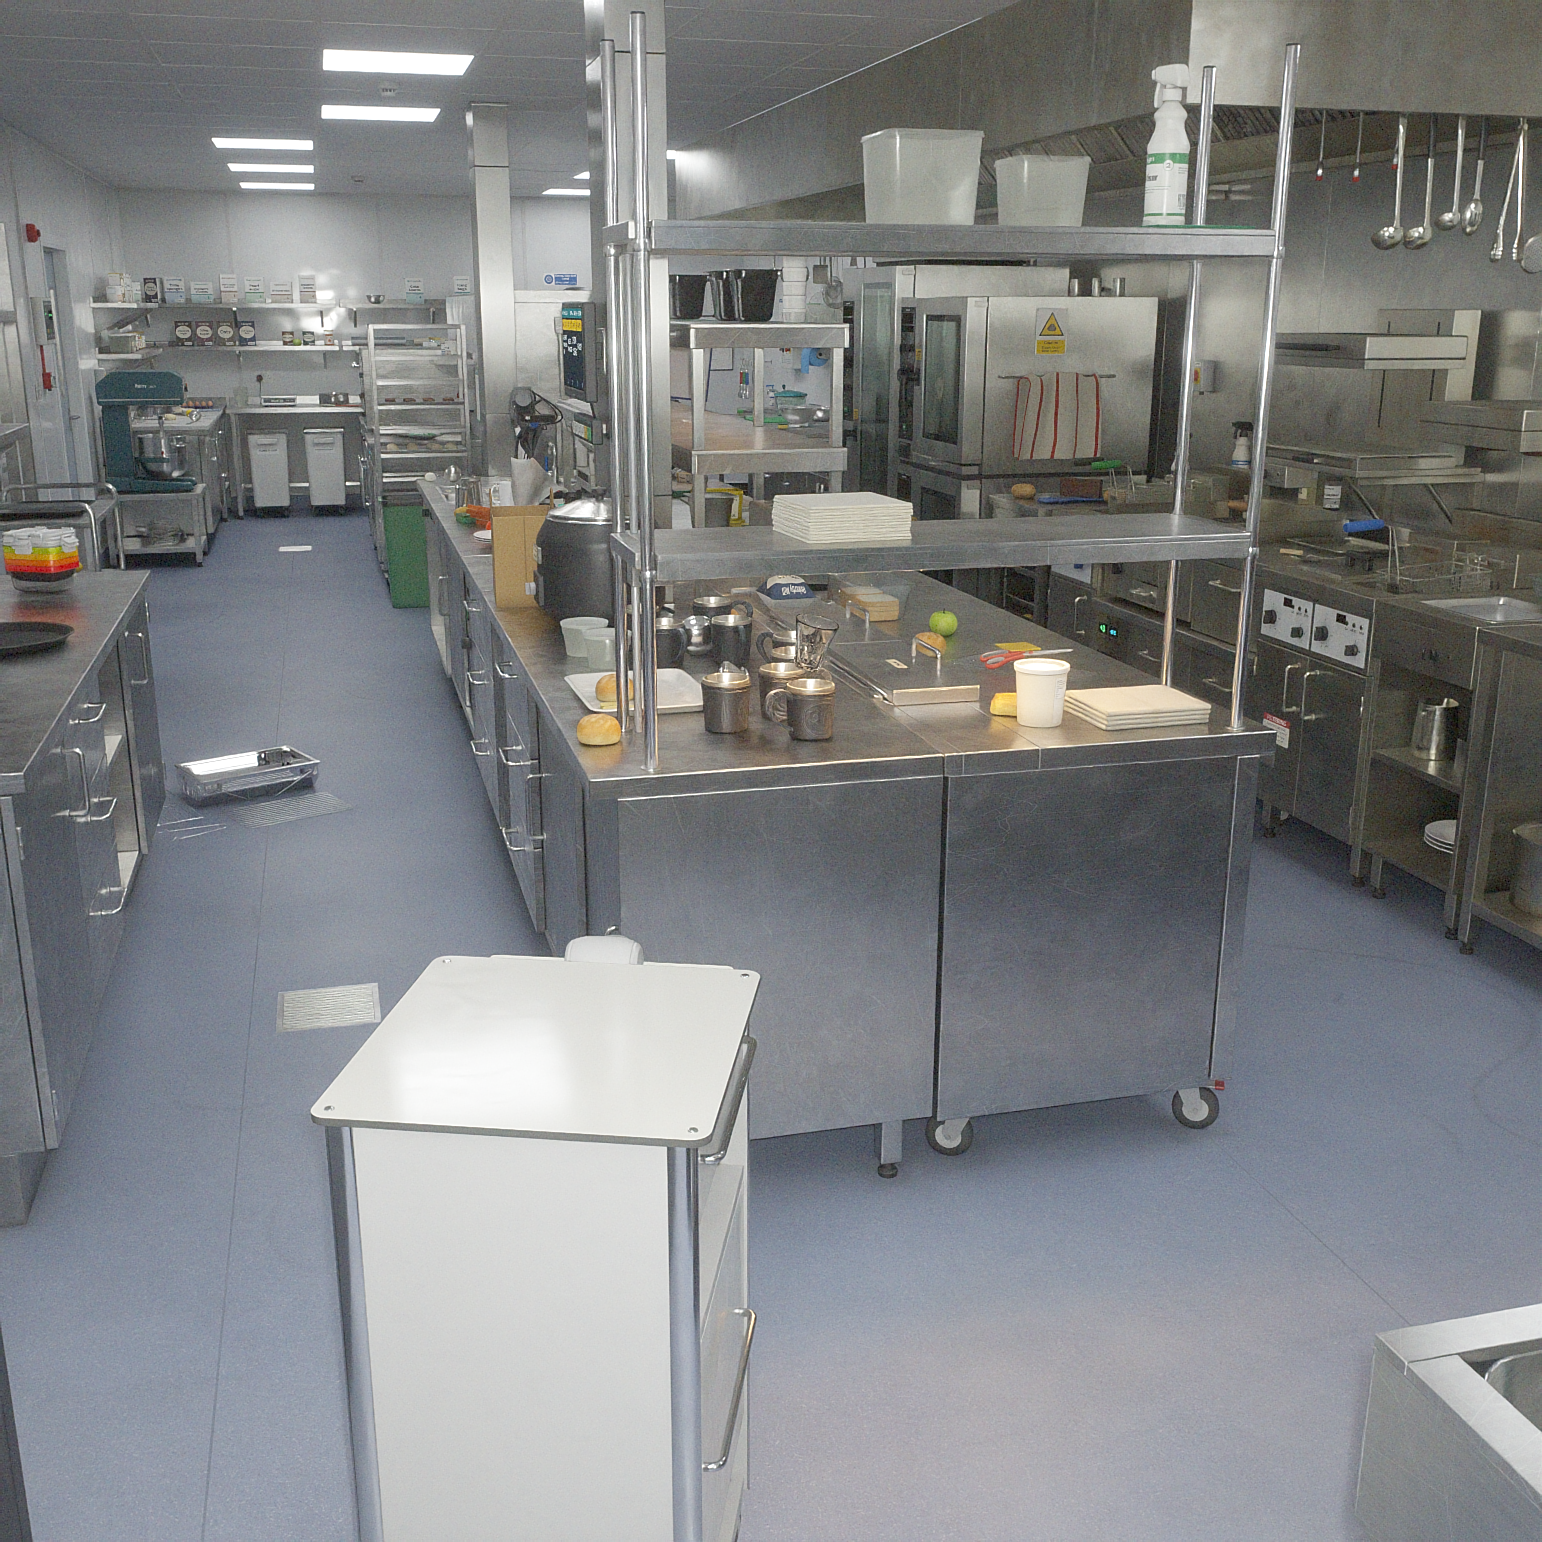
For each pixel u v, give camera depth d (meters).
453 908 4.781
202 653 8.276
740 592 4.586
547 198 14.025
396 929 4.619
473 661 5.557
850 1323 2.834
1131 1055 3.335
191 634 8.754
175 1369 2.707
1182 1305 2.887
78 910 3.518
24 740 3.118
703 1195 1.802
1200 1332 2.811
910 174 9.652
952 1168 3.345
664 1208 1.723
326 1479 2.454
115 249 12.752
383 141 9.347
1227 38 4.088
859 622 4.123
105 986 3.810
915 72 5.897
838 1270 2.990
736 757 3.013
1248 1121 3.541
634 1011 1.986
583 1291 1.763
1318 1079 3.735
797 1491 2.431
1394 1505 1.267
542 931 4.152
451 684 7.612
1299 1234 3.110
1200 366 7.029
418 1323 1.799
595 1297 1.763
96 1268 2.990
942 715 3.327
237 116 8.119
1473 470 5.369
